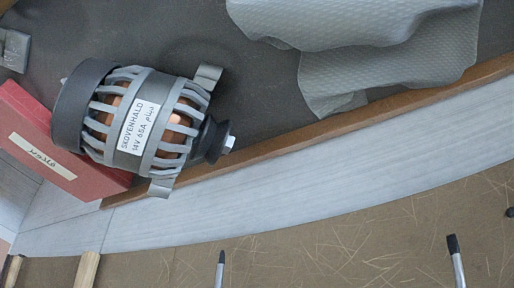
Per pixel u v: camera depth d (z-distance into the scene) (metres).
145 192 0.487
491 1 0.220
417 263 0.180
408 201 0.222
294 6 0.215
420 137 0.300
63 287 0.396
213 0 0.261
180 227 0.411
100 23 0.278
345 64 0.304
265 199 0.365
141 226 0.464
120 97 0.256
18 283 0.519
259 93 0.350
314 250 0.238
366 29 0.203
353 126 0.342
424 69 0.281
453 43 0.267
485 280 0.138
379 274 0.191
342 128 0.347
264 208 0.355
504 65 0.259
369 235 0.221
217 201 0.409
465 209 0.187
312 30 0.219
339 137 0.370
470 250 0.162
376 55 0.296
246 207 0.372
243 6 0.237
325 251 0.232
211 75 0.303
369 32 0.205
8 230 0.872
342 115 0.361
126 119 0.249
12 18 0.258
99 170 0.426
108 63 0.272
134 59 0.317
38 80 0.338
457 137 0.271
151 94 0.260
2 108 0.326
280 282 0.231
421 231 0.197
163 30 0.288
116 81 0.275
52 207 0.806
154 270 0.320
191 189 0.461
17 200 0.973
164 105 0.258
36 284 0.460
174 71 0.329
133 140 0.254
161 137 0.262
